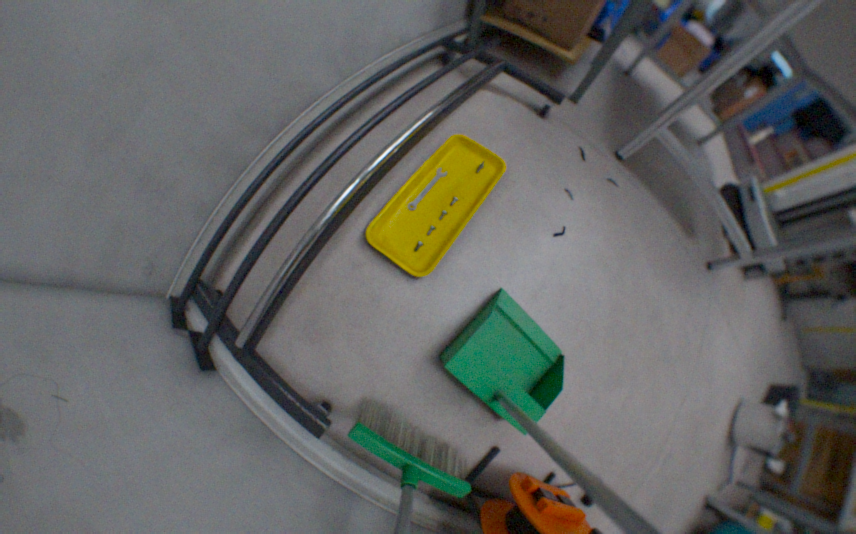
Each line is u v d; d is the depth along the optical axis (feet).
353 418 1.401
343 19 0.975
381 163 1.313
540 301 1.592
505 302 1.566
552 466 1.342
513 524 0.802
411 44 1.643
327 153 1.762
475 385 1.189
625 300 1.617
